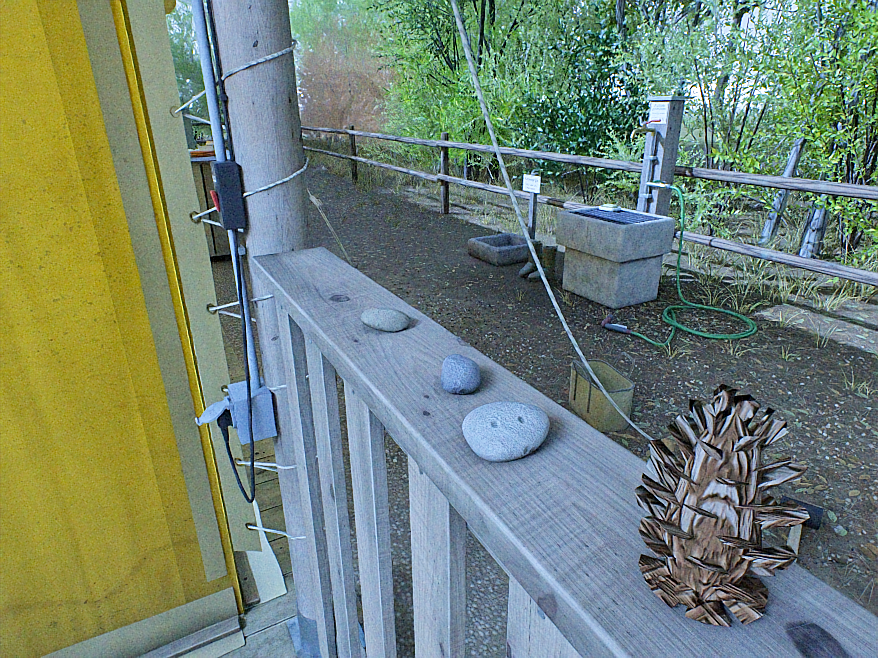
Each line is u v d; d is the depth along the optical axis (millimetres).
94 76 872
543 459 372
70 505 1071
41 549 1073
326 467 783
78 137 891
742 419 251
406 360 517
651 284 3308
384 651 696
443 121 6686
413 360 517
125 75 893
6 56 819
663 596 265
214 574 1274
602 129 5019
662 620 257
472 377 450
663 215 3395
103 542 1126
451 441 393
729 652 243
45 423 1003
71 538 1093
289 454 1043
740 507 236
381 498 612
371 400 477
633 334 2872
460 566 460
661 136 3212
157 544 1186
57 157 885
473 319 3121
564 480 352
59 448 1028
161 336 1048
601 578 280
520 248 4144
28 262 913
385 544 637
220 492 1217
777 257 2878
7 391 959
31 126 858
